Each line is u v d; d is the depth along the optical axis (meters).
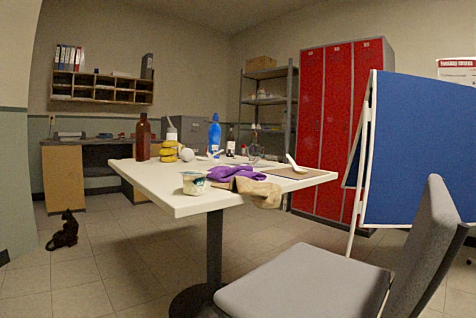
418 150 0.931
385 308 0.303
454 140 0.894
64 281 0.998
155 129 3.102
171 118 2.866
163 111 3.152
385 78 0.925
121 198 2.599
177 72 3.217
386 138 0.952
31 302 0.764
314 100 2.193
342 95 1.971
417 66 1.788
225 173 0.659
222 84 3.806
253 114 3.456
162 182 0.609
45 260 1.131
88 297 0.932
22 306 0.716
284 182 0.693
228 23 3.317
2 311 0.632
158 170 0.773
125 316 0.869
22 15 0.973
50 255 1.199
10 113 1.039
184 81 3.317
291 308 0.477
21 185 1.153
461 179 0.903
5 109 0.997
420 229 0.313
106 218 1.965
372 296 0.496
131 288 1.081
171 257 1.465
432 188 0.366
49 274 1.015
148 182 0.596
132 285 1.109
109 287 1.050
